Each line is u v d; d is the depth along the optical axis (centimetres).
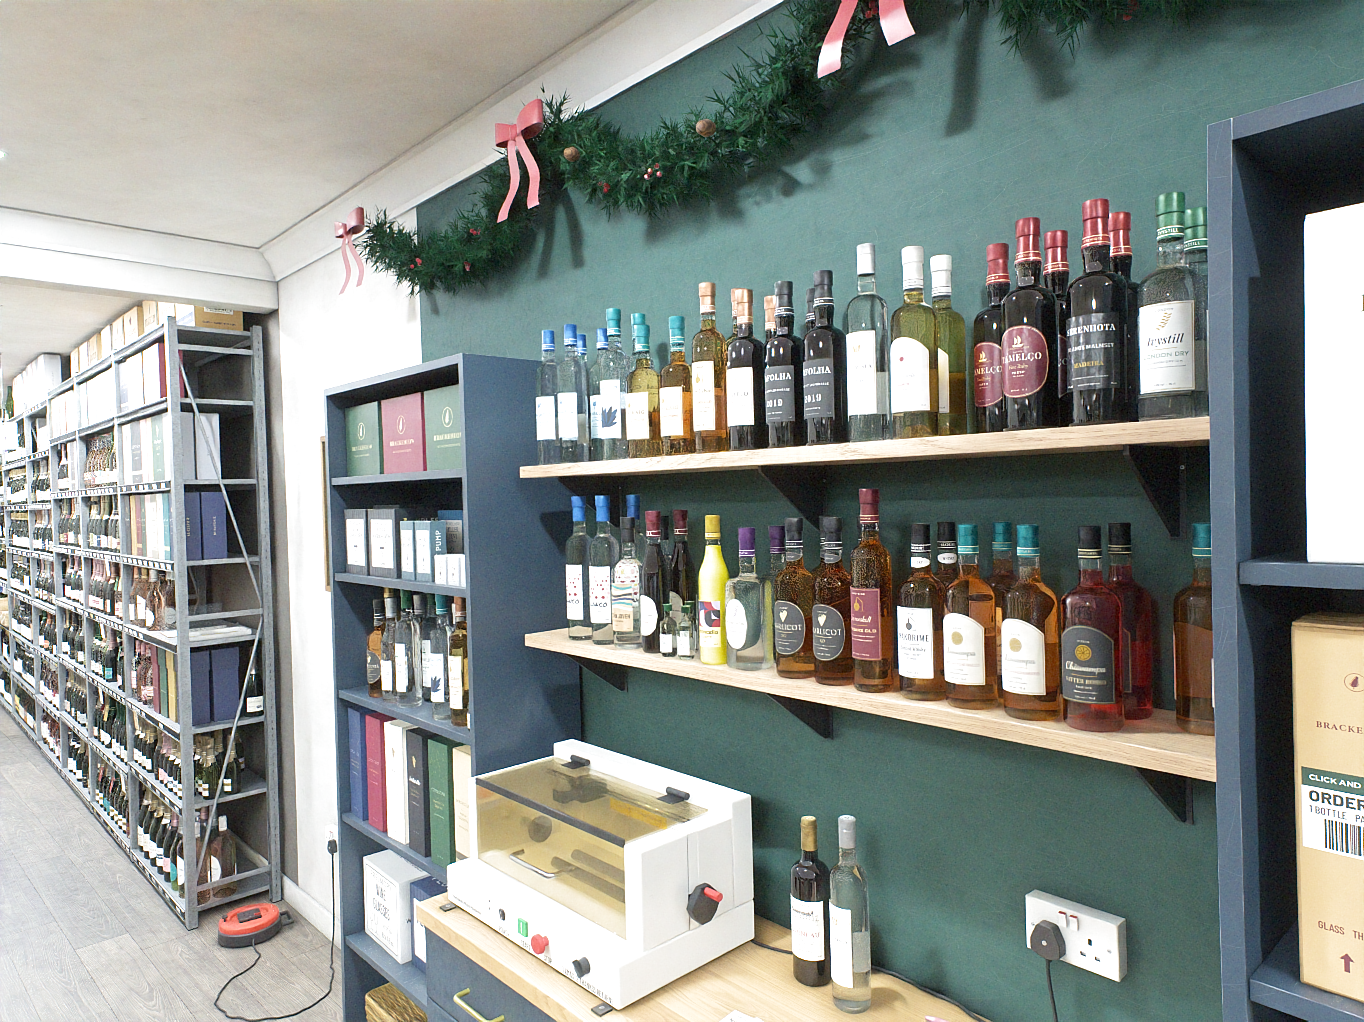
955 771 161.1
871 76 169.2
